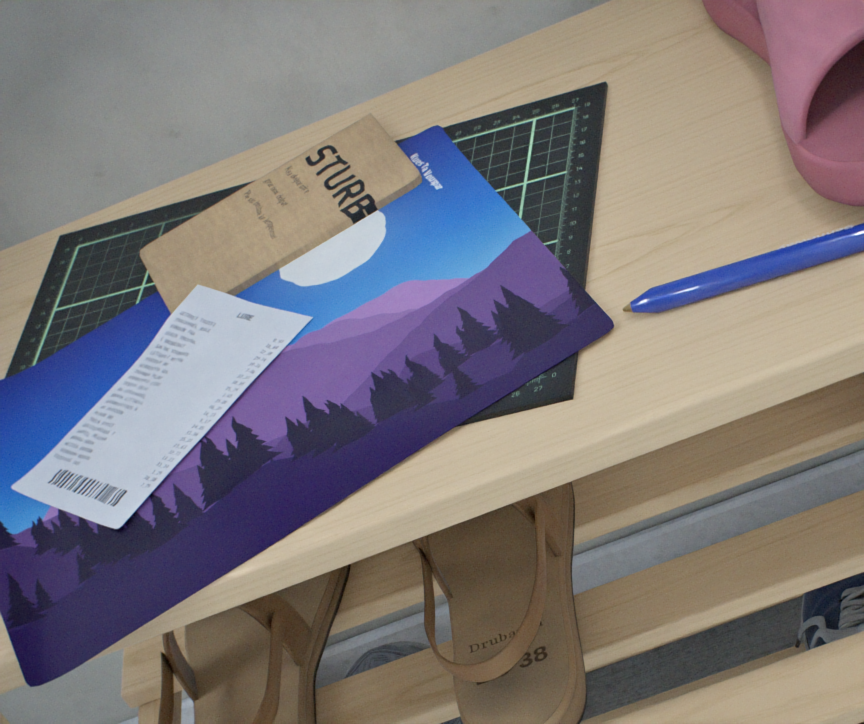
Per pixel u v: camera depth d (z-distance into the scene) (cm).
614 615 107.5
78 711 139.5
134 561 90.8
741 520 134.0
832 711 98.0
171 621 89.3
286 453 91.7
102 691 138.6
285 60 111.1
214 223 106.4
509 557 111.0
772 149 94.5
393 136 107.2
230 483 91.7
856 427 110.7
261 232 104.1
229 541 89.3
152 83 111.1
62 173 113.9
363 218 102.3
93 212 115.6
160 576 89.5
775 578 105.1
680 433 85.8
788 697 99.6
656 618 106.2
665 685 138.0
